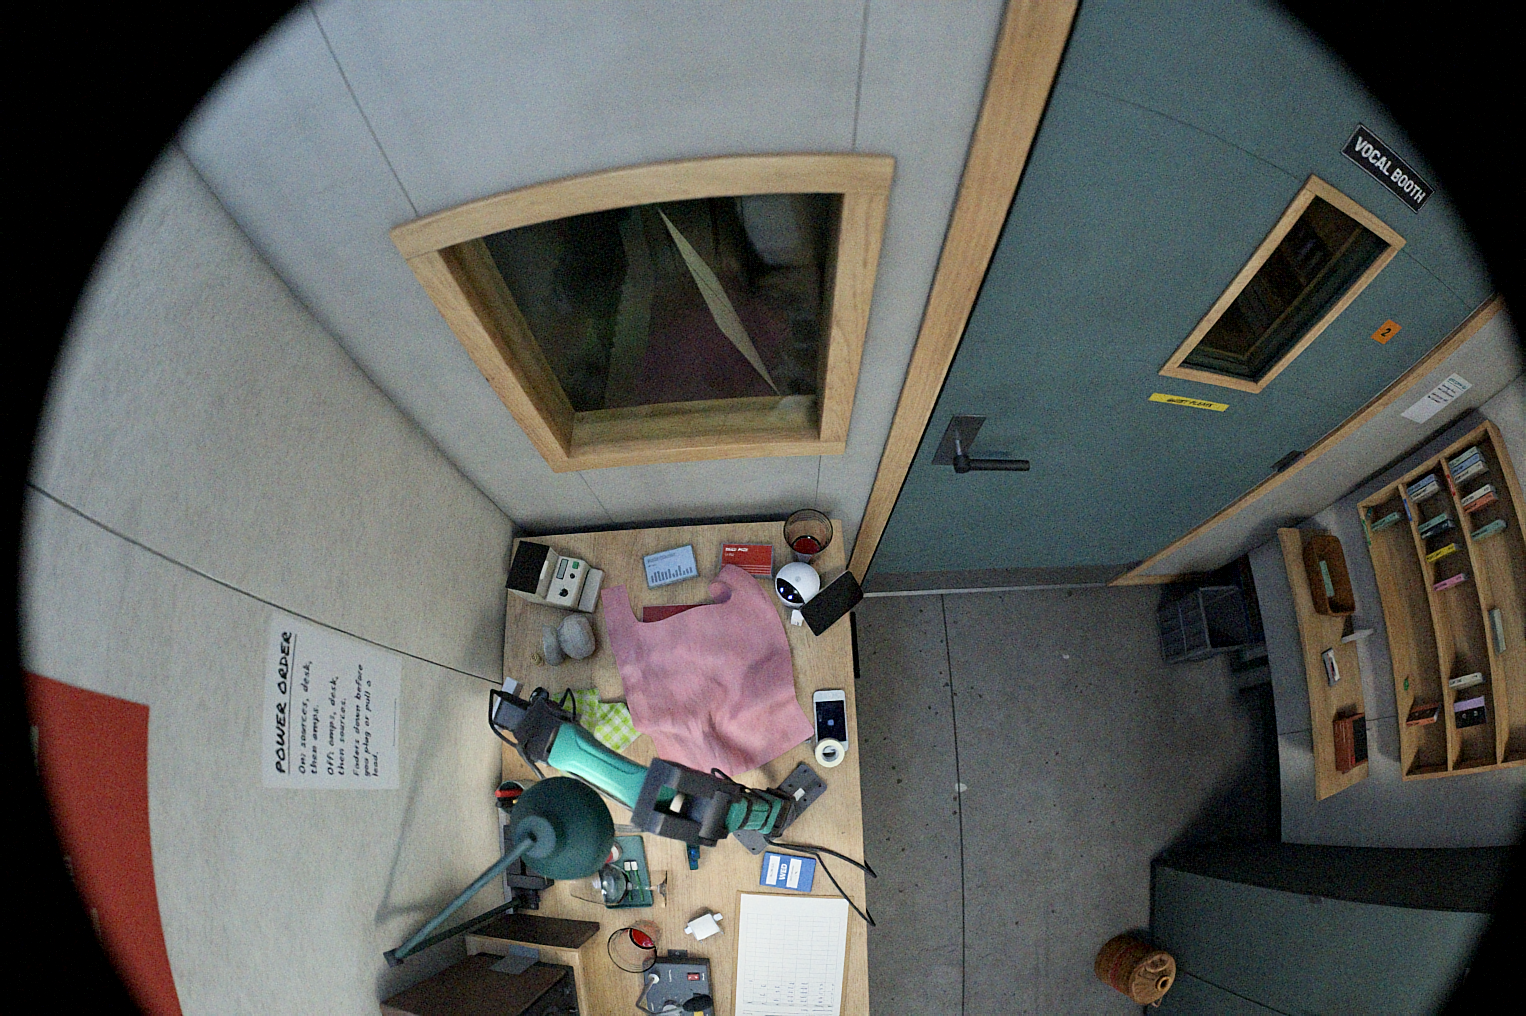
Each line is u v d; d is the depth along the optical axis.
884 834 1.762
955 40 0.300
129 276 0.188
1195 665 1.912
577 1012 0.757
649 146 0.412
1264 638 1.745
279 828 0.444
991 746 1.840
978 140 0.399
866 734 1.852
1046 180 0.446
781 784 1.075
